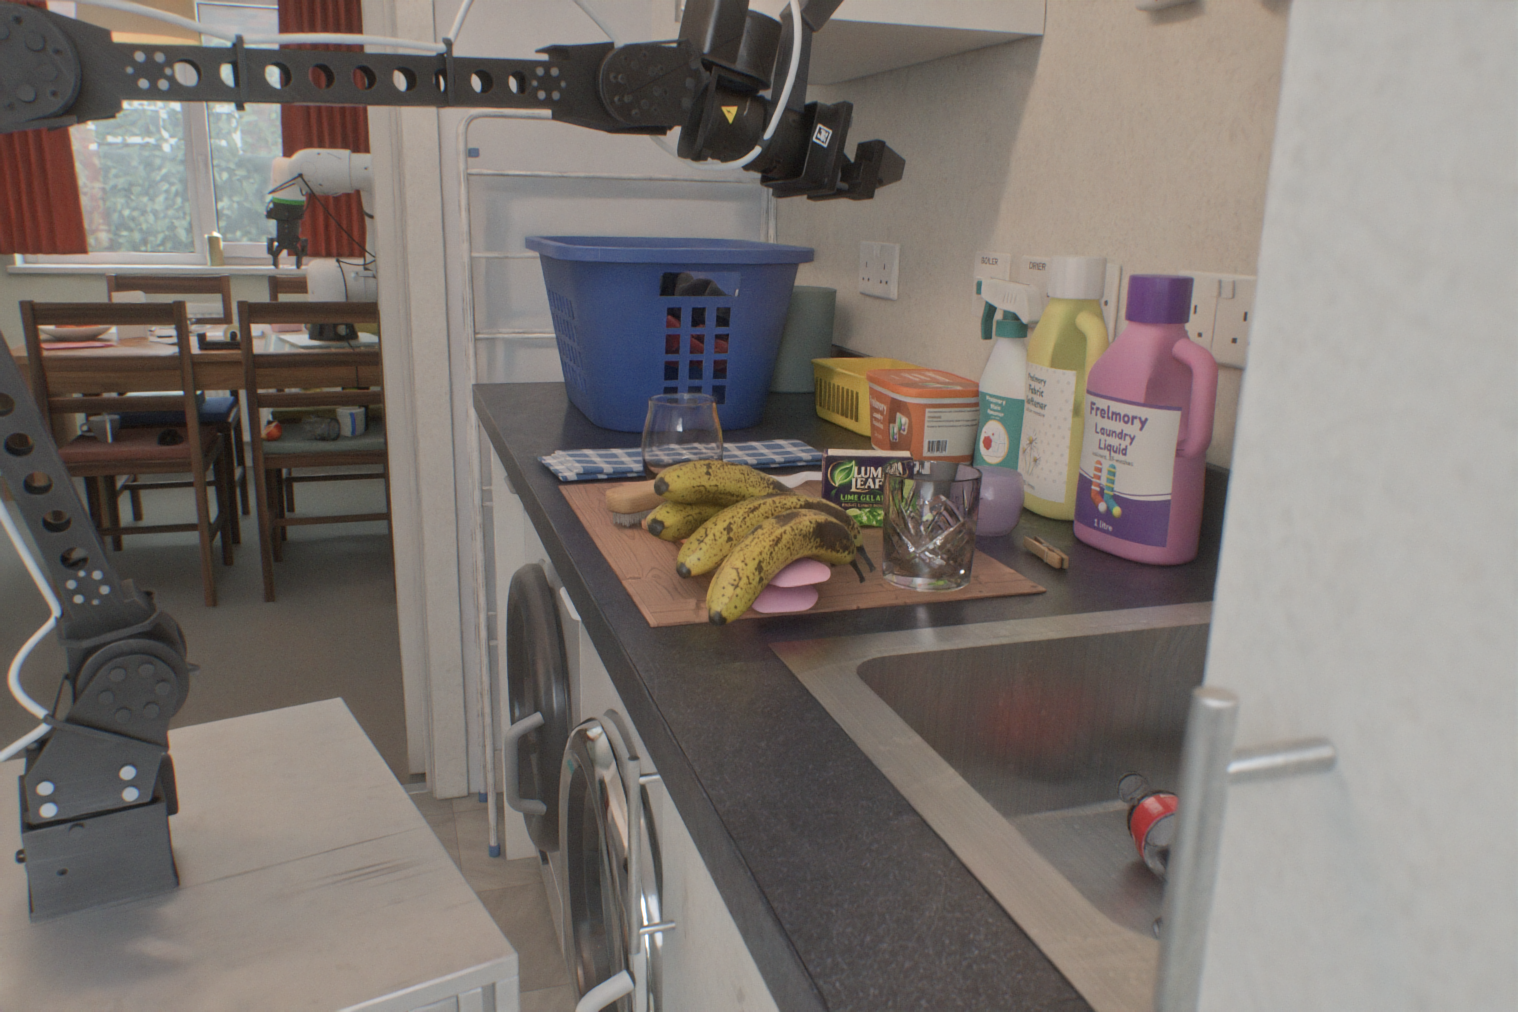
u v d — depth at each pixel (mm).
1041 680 877
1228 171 1118
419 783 2519
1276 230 269
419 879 846
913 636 866
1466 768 230
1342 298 252
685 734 702
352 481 5181
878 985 480
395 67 798
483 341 2265
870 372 1549
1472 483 225
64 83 690
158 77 733
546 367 2314
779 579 892
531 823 1826
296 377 3673
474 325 2068
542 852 2049
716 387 1950
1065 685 885
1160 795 841
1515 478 216
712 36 892
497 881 2170
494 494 2055
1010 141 1492
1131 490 1057
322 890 830
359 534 4373
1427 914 240
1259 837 286
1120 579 1019
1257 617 283
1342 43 248
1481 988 229
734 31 899
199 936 776
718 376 1947
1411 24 232
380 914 804
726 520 948
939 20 1359
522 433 1595
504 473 2052
